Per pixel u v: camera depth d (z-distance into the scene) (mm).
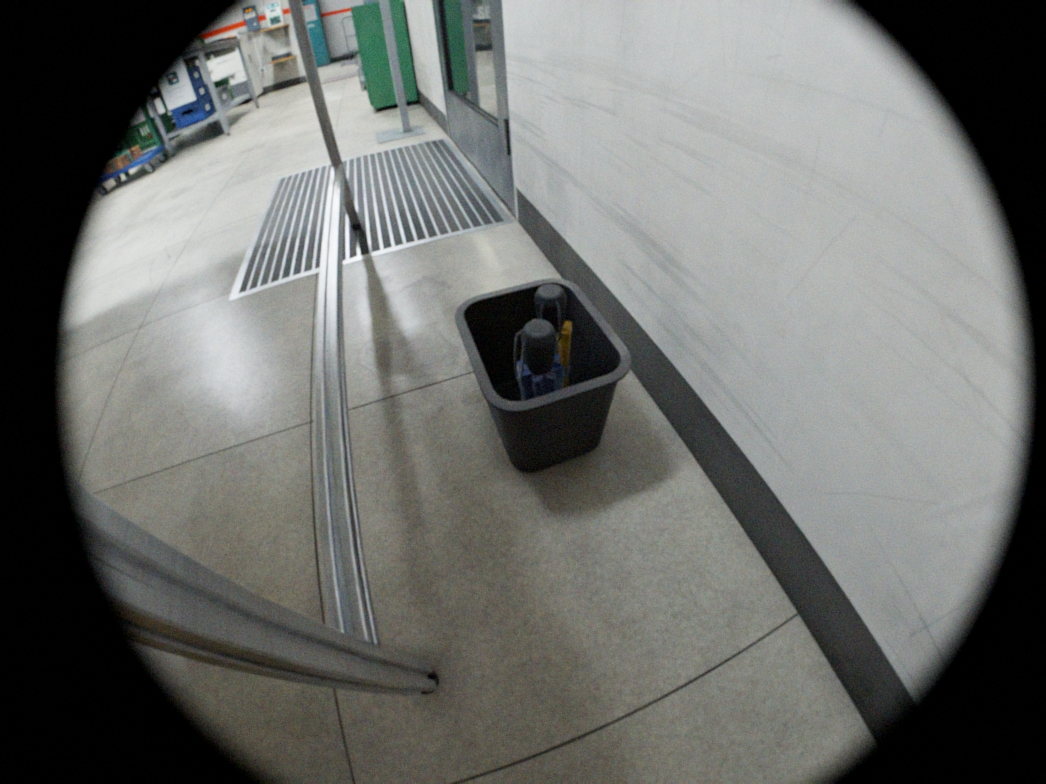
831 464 371
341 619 291
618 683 426
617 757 370
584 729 393
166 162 2458
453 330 850
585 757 372
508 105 940
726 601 484
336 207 815
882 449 308
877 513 324
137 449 646
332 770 349
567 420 540
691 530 554
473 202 1279
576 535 557
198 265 1134
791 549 457
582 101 611
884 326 280
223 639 129
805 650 430
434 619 480
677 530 556
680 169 459
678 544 542
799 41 251
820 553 409
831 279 317
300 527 560
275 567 516
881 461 311
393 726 391
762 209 365
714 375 528
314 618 472
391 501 593
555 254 965
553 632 470
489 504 590
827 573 402
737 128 354
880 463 312
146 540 108
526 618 482
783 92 289
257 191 1560
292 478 616
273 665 167
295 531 555
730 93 343
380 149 1790
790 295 368
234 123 3128
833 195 286
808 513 418
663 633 463
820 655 423
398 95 1811
